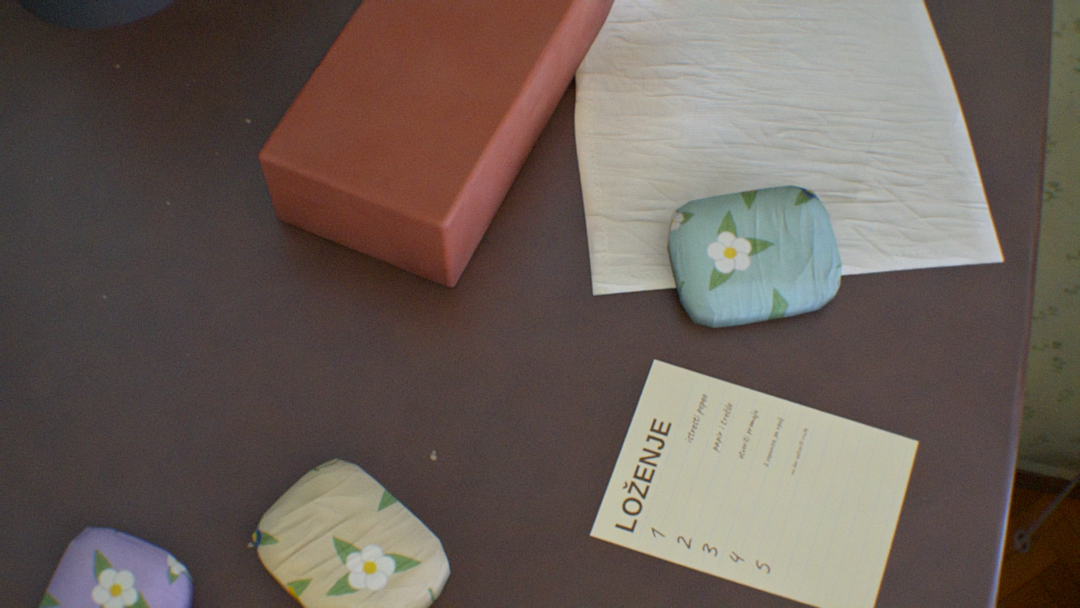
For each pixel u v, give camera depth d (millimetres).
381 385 778
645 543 734
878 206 831
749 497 746
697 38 889
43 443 760
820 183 838
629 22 893
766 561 729
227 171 845
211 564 728
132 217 830
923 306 801
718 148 849
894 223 825
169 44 893
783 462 755
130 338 792
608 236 820
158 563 709
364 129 778
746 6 903
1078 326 2140
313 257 816
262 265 814
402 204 755
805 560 729
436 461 757
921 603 718
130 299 804
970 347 788
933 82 875
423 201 756
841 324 795
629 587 724
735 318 785
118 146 855
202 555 731
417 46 806
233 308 801
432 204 755
